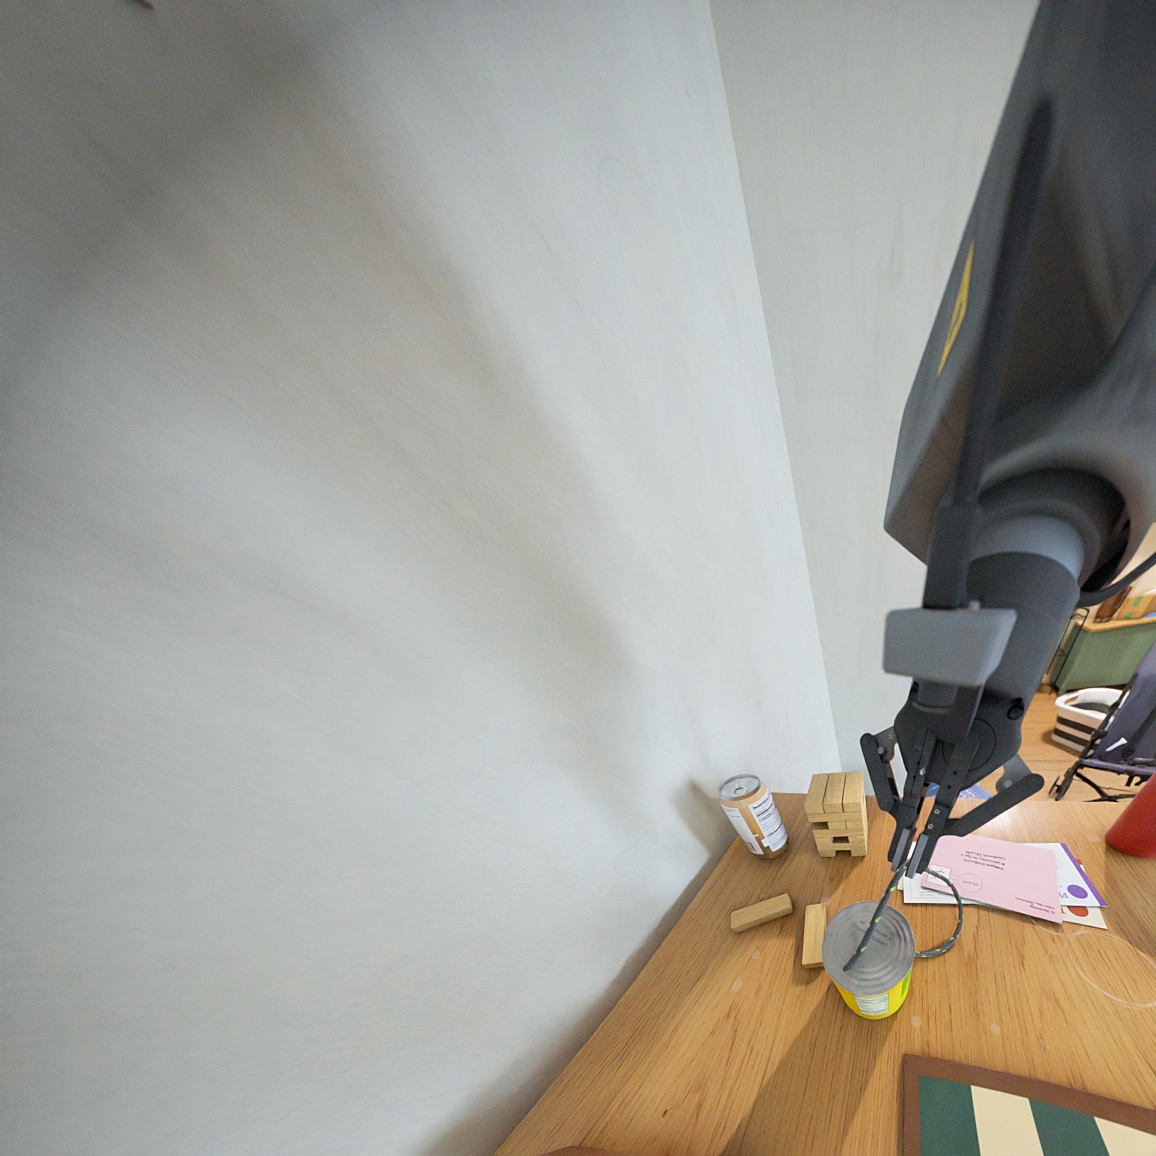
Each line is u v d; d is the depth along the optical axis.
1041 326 0.093
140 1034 0.164
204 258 0.182
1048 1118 0.202
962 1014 0.252
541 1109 0.242
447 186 0.247
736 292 0.496
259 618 0.173
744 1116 0.221
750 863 0.407
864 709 0.975
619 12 0.372
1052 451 0.104
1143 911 0.309
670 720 0.354
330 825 0.182
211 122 0.192
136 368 0.168
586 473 0.286
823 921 0.313
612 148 0.348
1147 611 2.124
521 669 0.237
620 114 0.360
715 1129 0.218
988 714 0.155
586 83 0.335
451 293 0.238
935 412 0.114
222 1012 0.173
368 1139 0.209
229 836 0.168
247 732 0.170
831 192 0.510
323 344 0.198
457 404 0.229
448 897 0.212
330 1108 0.197
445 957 0.215
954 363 0.105
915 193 0.501
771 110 0.498
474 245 0.252
